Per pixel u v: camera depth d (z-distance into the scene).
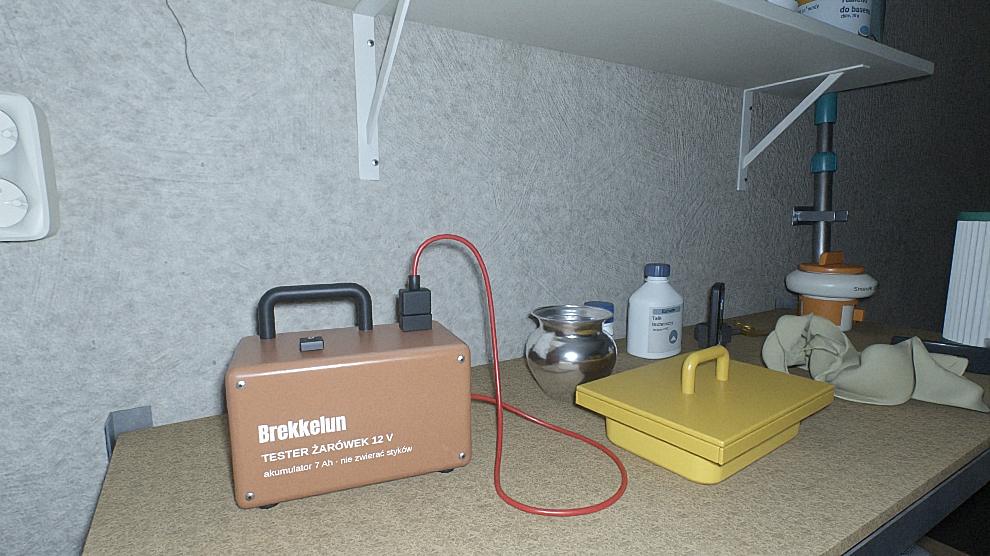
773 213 1.011
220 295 0.511
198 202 0.491
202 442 0.447
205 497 0.361
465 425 0.385
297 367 0.335
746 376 0.465
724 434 0.346
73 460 0.465
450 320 0.655
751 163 0.952
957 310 0.719
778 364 0.568
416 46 0.586
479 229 0.660
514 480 0.382
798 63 0.750
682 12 0.553
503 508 0.346
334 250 0.566
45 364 0.446
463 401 0.382
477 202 0.654
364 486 0.375
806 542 0.310
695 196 0.879
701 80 0.850
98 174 0.449
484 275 0.441
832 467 0.399
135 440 0.451
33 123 0.390
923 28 1.254
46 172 0.406
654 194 0.825
